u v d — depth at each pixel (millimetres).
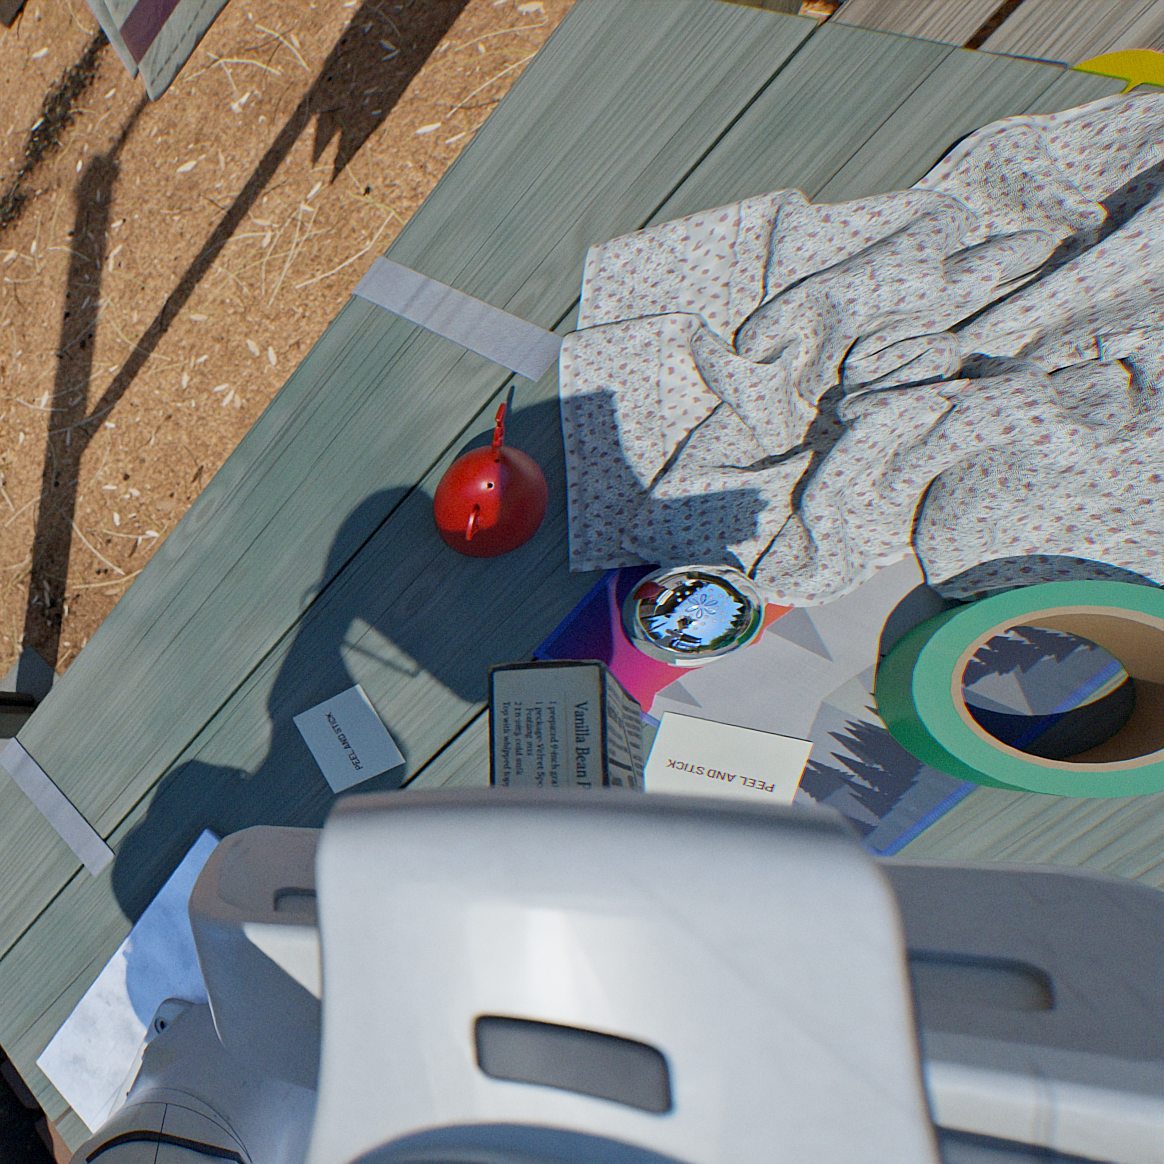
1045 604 359
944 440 363
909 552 415
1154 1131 107
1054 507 378
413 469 569
